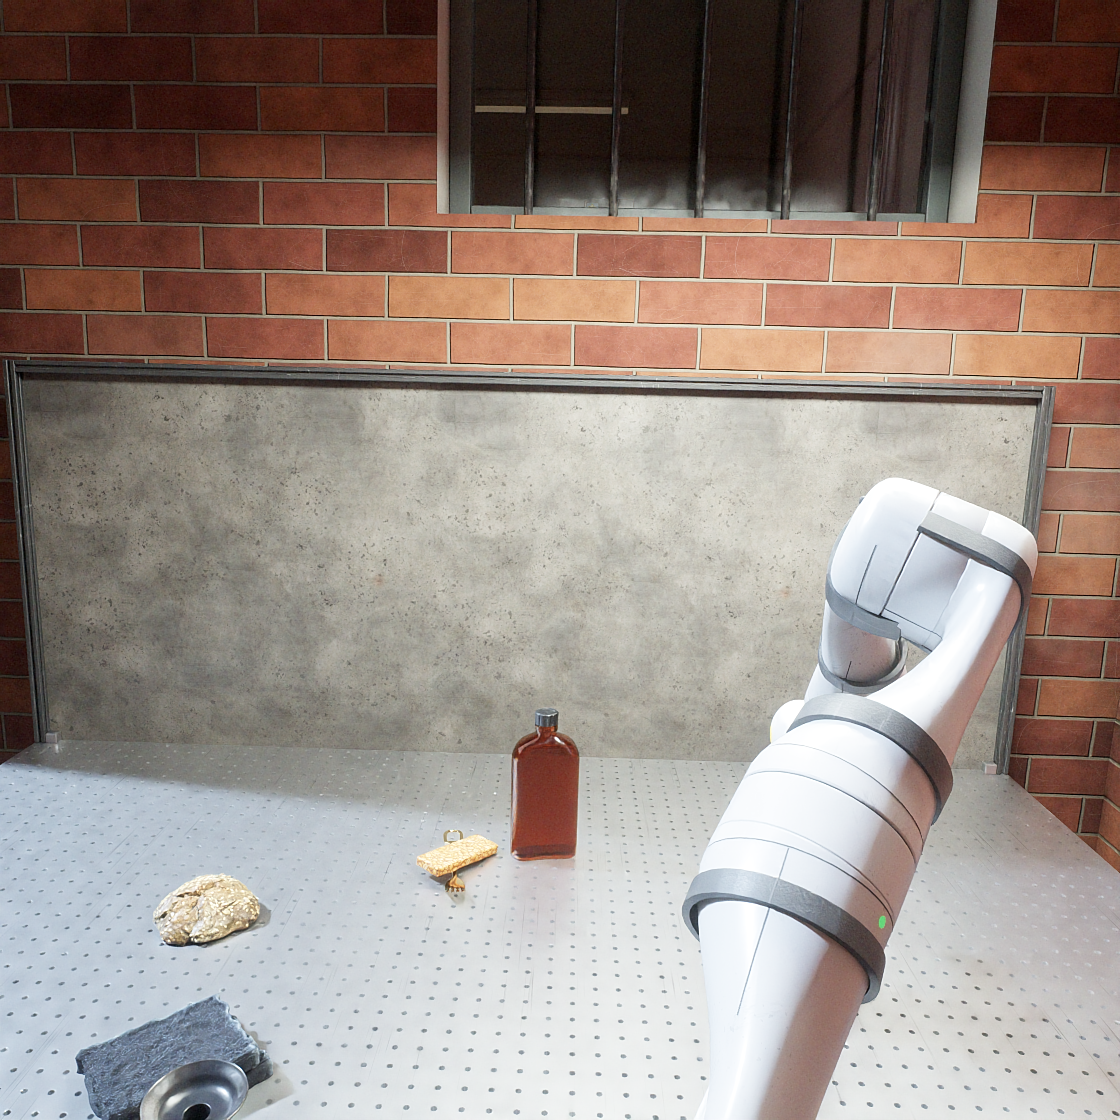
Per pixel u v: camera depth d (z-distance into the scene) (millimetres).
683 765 1582
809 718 468
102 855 1231
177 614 1577
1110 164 1454
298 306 1553
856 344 1523
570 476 1517
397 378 1474
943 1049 904
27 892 1137
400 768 1539
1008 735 1563
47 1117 790
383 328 1554
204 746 1611
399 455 1517
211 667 1593
